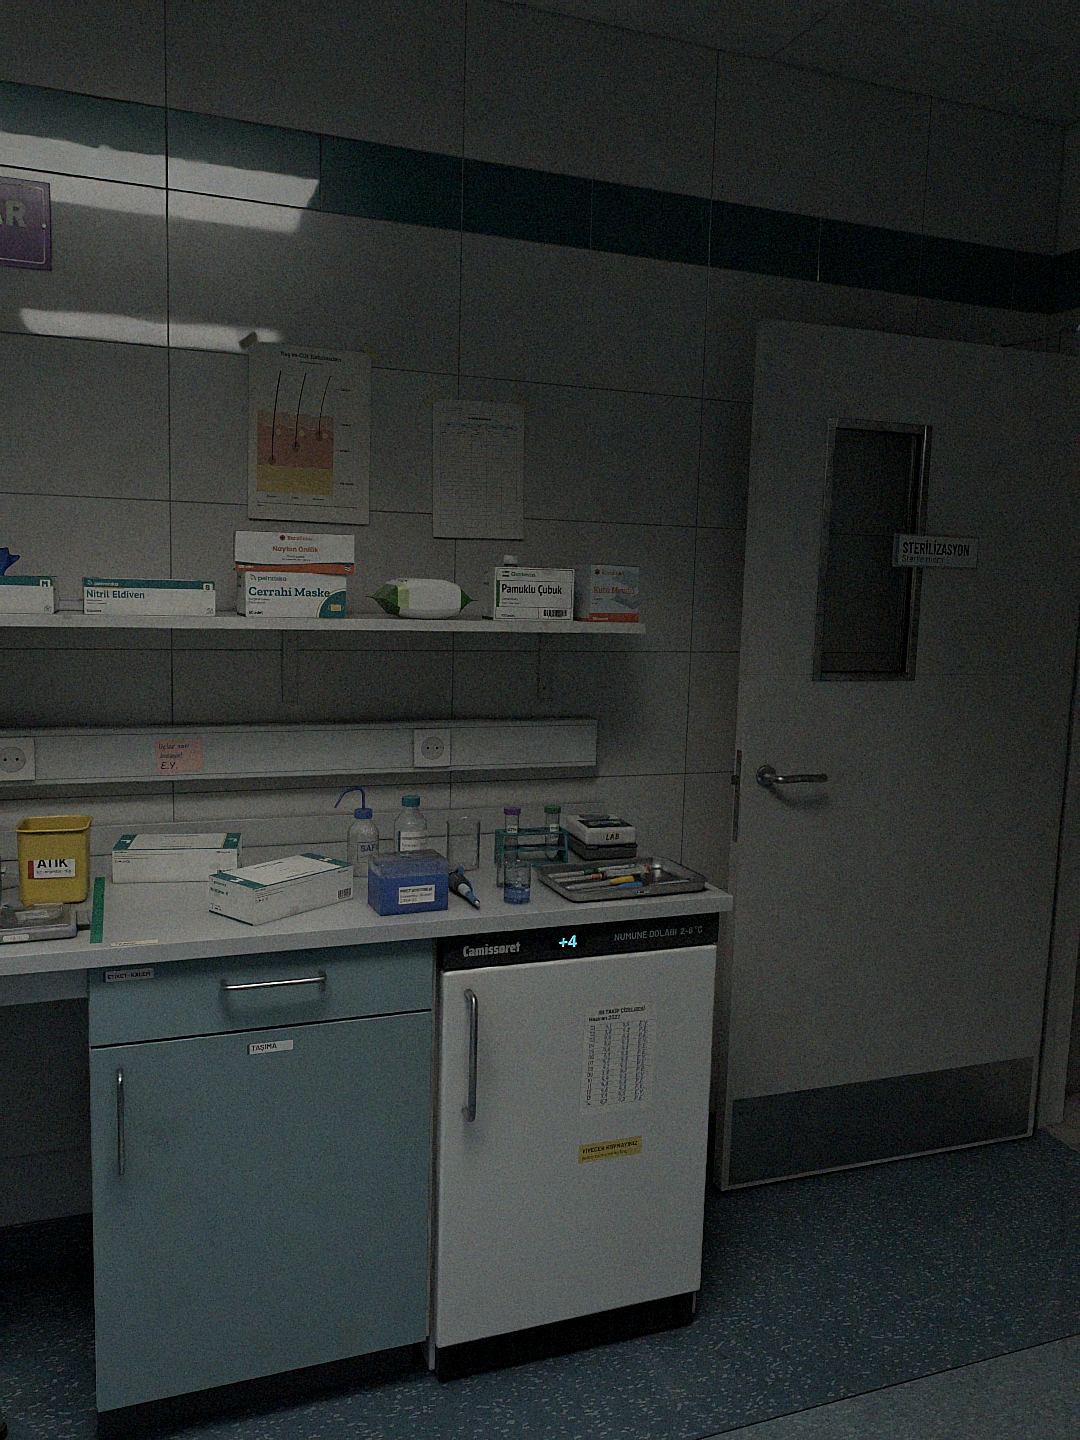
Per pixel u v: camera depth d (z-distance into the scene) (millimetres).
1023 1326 2317
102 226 2182
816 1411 2062
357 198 2344
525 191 2467
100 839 2306
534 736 2583
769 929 2732
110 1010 1790
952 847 2890
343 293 2358
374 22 2312
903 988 2893
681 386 2658
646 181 2563
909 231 2826
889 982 2875
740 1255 2532
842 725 2729
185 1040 1838
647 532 2674
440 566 2505
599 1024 2102
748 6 2389
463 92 2394
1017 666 2888
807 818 2729
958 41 2514
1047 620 2902
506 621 2282
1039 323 3004
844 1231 2638
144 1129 1833
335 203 2329
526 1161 2084
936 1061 2961
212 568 2333
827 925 2788
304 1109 1925
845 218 2757
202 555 2323
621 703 2706
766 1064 2778
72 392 2199
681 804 2799
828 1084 2850
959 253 2887
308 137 2295
